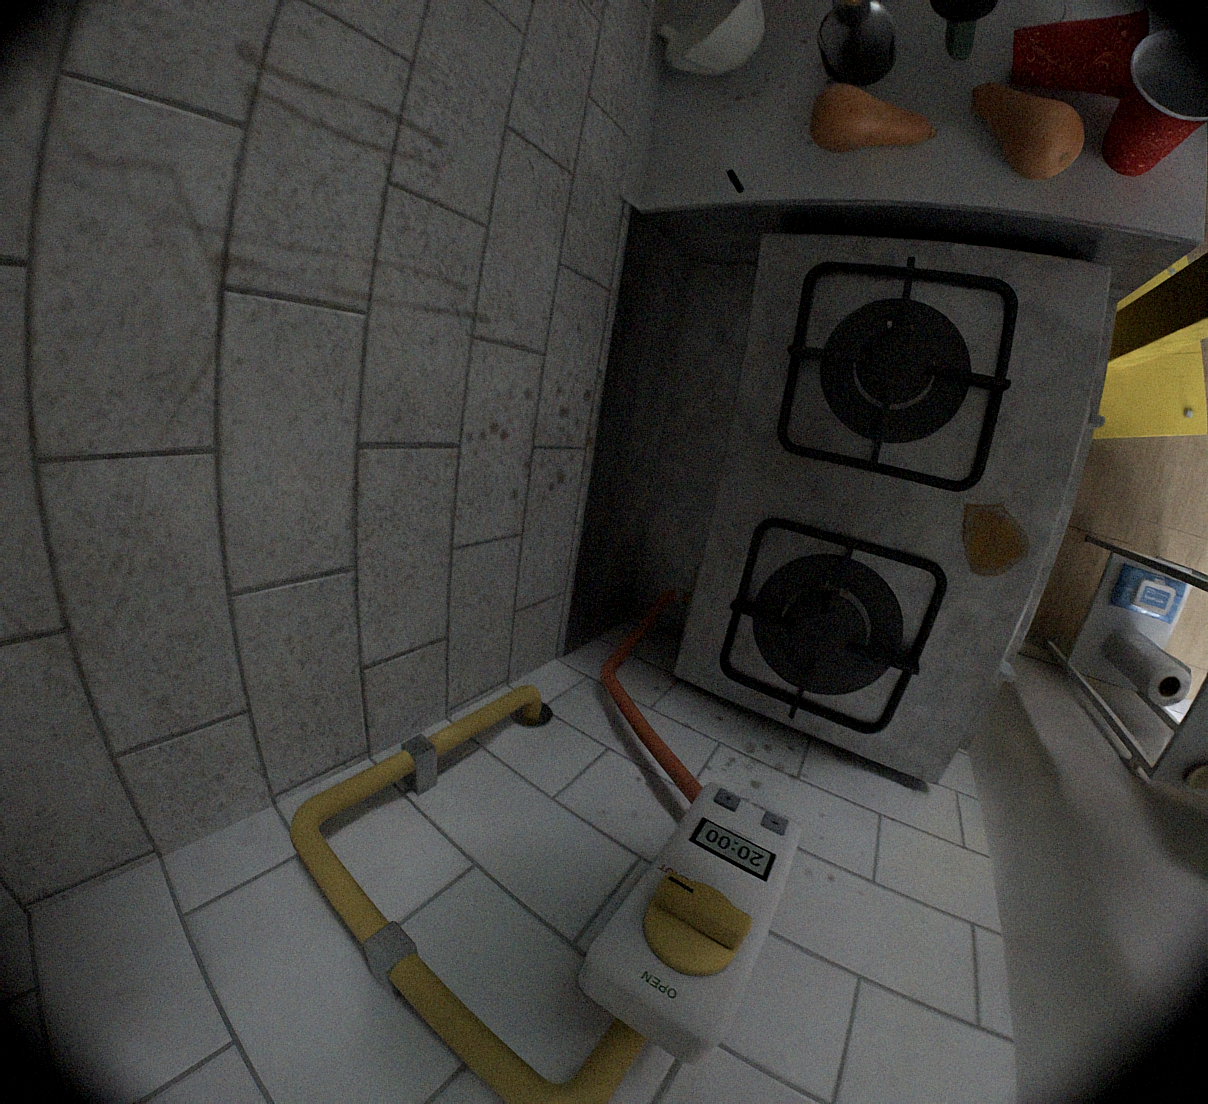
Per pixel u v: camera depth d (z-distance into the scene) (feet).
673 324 2.099
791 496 1.567
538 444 1.565
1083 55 0.575
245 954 0.625
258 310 0.733
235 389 0.745
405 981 0.586
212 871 0.769
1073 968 0.665
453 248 1.050
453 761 1.345
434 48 0.779
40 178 0.363
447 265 1.055
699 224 1.621
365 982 0.654
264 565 0.889
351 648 1.140
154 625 0.706
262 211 0.667
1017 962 0.726
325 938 0.718
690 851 0.768
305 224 0.743
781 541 1.610
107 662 0.634
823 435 1.470
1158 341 1.626
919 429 1.275
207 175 0.563
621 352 1.802
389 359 1.014
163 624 0.722
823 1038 0.619
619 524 2.197
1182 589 1.851
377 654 1.221
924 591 1.330
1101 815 1.193
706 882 0.700
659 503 2.414
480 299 1.177
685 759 1.517
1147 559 1.800
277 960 0.638
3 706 0.473
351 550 1.074
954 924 0.851
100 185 0.437
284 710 0.999
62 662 0.562
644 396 2.057
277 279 0.741
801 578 1.577
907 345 1.196
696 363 2.179
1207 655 2.031
